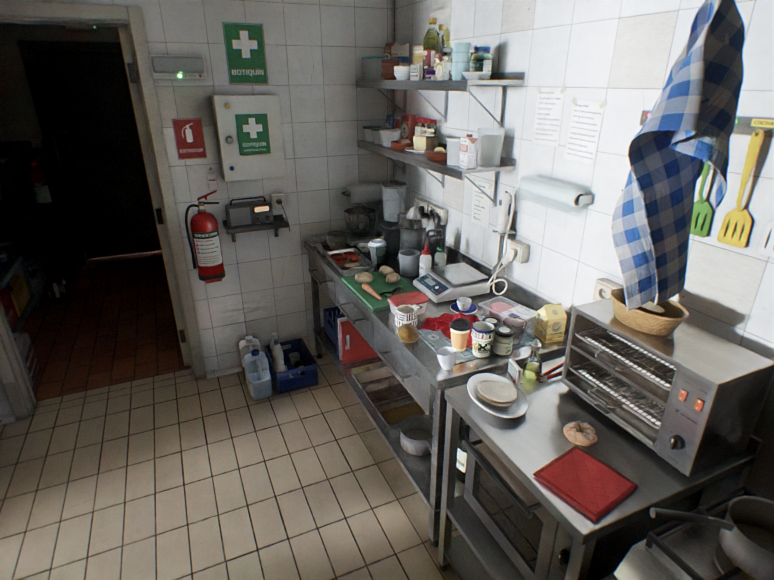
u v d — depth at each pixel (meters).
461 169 2.016
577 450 1.326
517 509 1.477
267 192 2.922
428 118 2.609
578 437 1.358
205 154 2.703
